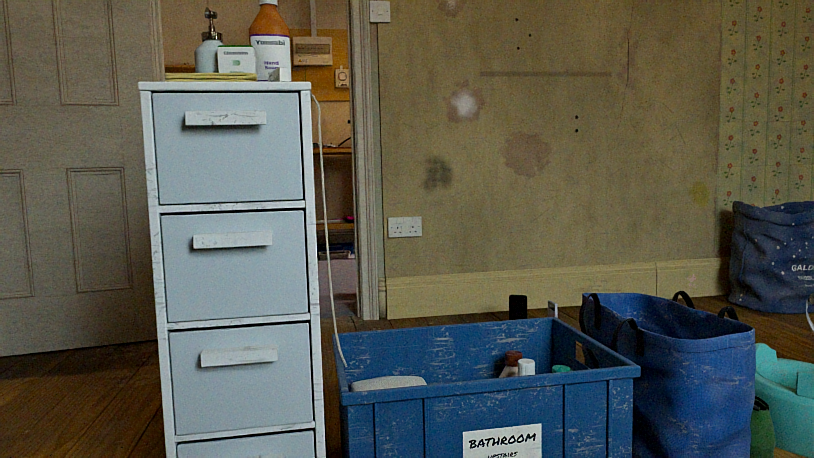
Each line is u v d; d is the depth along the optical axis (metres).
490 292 2.552
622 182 2.642
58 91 2.065
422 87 2.434
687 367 1.079
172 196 0.898
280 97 0.913
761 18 2.688
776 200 2.796
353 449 0.995
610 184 2.632
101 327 2.178
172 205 0.907
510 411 1.041
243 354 0.917
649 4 2.582
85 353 2.116
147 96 0.882
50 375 1.890
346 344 1.336
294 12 4.489
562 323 1.373
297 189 0.932
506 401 1.038
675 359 1.096
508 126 2.519
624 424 1.086
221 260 0.921
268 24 1.169
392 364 1.360
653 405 1.149
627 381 1.079
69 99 2.085
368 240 2.450
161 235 0.912
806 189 2.821
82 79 2.096
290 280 0.944
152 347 2.169
